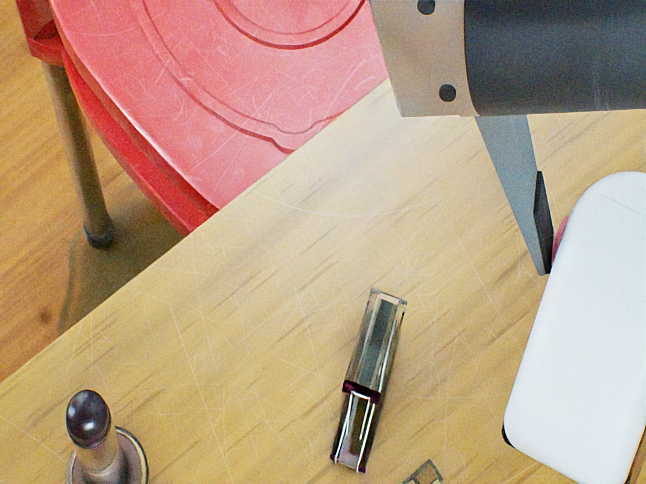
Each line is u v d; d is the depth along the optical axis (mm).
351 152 854
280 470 812
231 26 1173
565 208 849
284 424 817
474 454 816
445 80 596
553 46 555
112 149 1246
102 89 1159
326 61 1168
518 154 643
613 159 856
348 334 830
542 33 556
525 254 842
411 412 820
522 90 565
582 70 555
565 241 666
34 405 817
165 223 1630
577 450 654
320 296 834
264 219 844
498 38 560
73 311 1606
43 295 1609
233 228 842
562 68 557
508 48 560
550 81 560
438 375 825
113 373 822
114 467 765
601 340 656
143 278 835
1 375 1589
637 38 547
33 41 1255
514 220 846
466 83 596
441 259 840
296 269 838
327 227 843
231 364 825
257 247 840
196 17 1174
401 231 844
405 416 820
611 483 652
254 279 836
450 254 841
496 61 562
